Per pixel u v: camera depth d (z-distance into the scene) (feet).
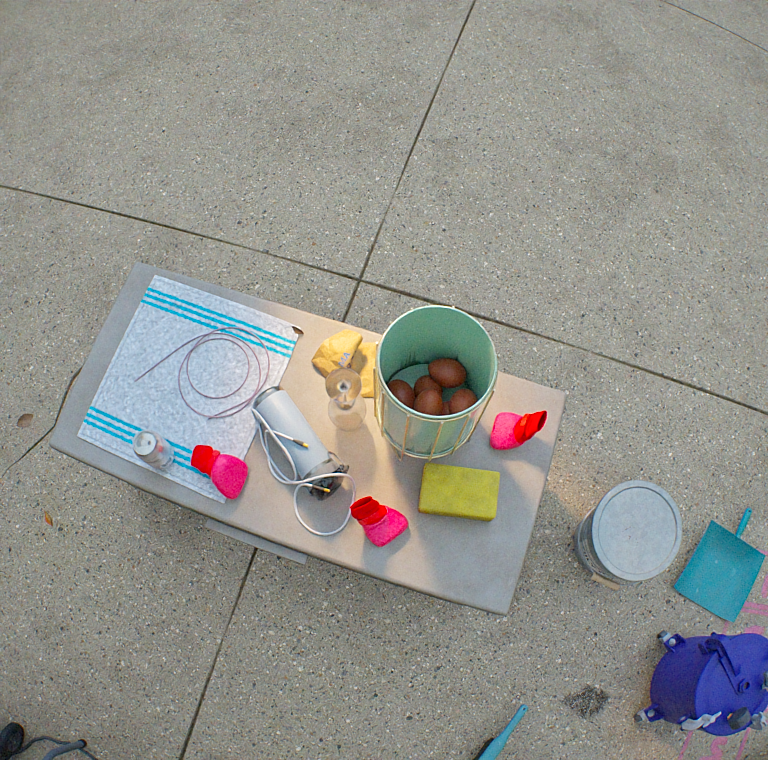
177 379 4.719
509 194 7.488
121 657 5.557
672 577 5.810
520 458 4.498
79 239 7.327
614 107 8.099
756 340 6.776
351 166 7.646
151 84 8.314
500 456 4.506
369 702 5.444
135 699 5.395
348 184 7.543
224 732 5.305
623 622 5.665
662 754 5.064
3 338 6.844
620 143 7.840
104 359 4.798
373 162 7.667
